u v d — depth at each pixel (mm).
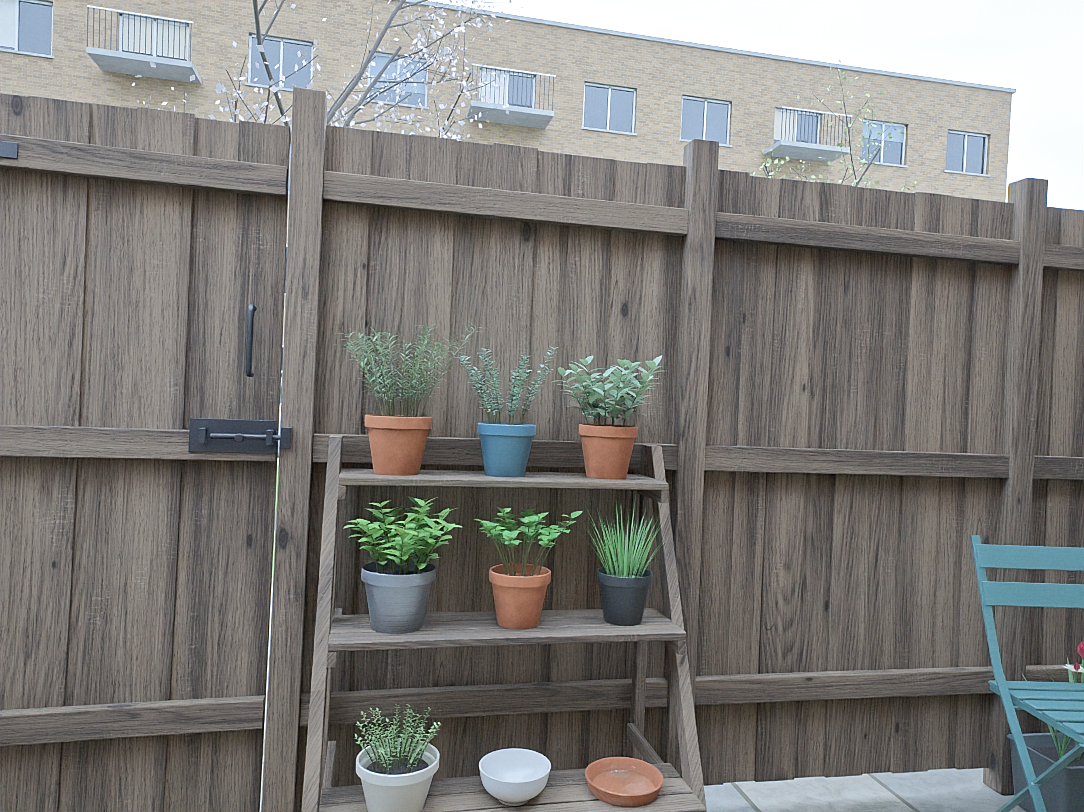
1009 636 2415
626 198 2176
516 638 1696
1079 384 2517
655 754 1928
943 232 2397
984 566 2077
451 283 2061
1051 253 2445
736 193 2242
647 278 2184
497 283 2089
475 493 2091
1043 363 2495
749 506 2273
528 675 2131
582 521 2151
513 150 2094
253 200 1948
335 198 1959
